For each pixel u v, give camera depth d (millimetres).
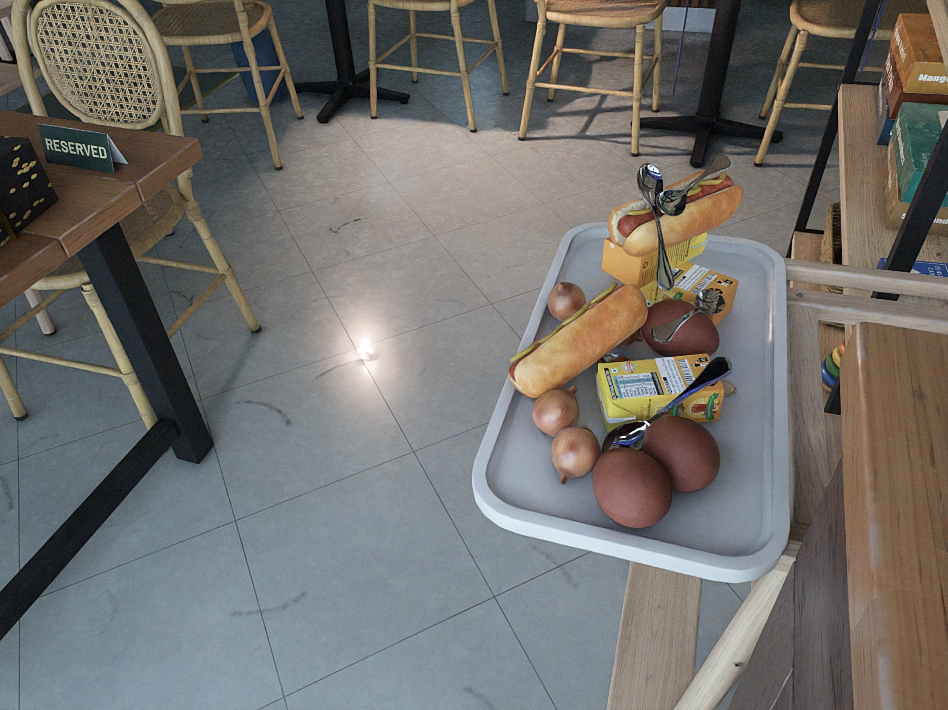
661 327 666
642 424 649
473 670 1258
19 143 938
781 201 2361
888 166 1342
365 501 1534
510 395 696
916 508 263
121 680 1275
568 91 3093
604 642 1286
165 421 1538
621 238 737
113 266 1281
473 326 1953
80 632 1344
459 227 2327
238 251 2272
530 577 1386
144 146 1128
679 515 601
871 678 227
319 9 4053
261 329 1976
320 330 1966
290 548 1456
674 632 966
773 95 2740
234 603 1372
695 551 562
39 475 1626
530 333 764
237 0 2321
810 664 358
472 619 1327
